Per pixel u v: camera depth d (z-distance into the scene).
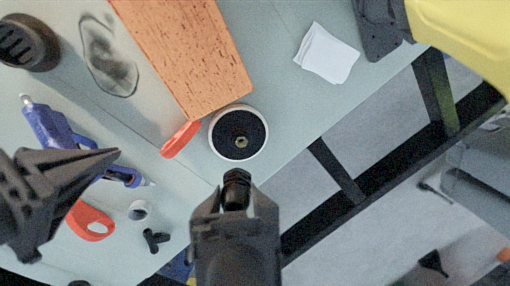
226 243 0.191
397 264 2.121
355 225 1.654
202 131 0.407
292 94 0.413
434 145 0.700
